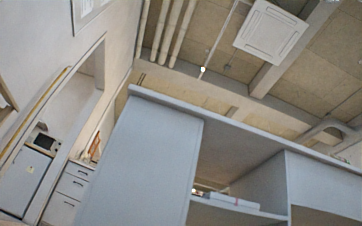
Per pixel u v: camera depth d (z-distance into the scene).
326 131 4.316
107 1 1.777
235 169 1.199
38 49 1.108
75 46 1.590
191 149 0.786
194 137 0.822
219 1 3.116
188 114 0.884
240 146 0.991
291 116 4.214
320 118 4.536
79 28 1.501
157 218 0.603
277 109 4.206
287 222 0.692
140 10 3.108
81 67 3.542
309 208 0.757
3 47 0.816
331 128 4.462
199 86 4.206
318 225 0.969
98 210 0.569
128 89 0.852
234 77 4.337
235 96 4.174
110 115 6.095
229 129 0.905
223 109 5.220
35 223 1.686
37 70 1.182
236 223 0.855
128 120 0.790
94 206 0.573
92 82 3.590
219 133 0.946
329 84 3.709
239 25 3.373
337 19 2.697
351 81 3.470
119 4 2.147
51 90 1.460
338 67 3.342
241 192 1.177
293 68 3.722
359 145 3.895
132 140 0.744
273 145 0.922
